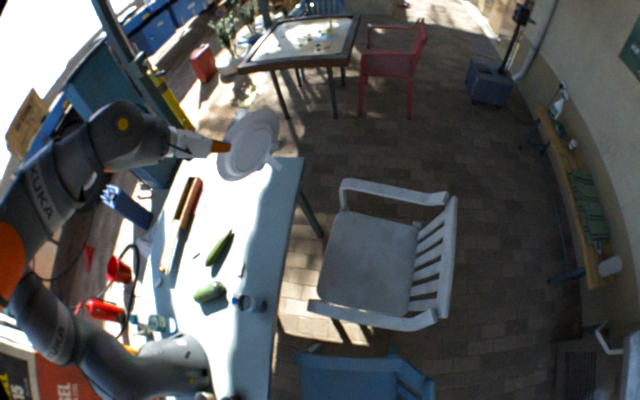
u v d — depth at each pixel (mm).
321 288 999
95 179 1532
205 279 693
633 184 849
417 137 1952
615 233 1007
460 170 1801
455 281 1413
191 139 399
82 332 163
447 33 2989
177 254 728
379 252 1076
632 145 838
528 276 1395
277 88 1751
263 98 2242
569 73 1430
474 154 1879
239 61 2415
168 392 364
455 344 1228
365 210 1647
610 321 883
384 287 1003
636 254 777
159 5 1837
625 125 884
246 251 748
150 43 2018
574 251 1451
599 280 917
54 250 797
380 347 1239
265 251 750
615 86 913
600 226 1050
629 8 507
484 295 1360
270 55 1450
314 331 1279
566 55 1412
